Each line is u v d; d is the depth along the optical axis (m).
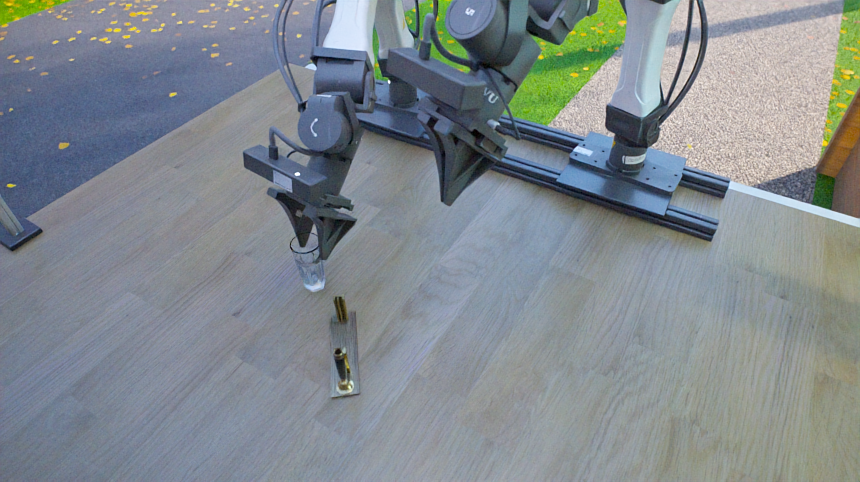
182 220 0.966
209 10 4.281
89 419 0.677
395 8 0.915
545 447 0.643
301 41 3.770
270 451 0.644
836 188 2.394
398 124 1.128
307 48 3.678
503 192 1.010
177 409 0.687
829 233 0.912
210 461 0.635
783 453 0.629
